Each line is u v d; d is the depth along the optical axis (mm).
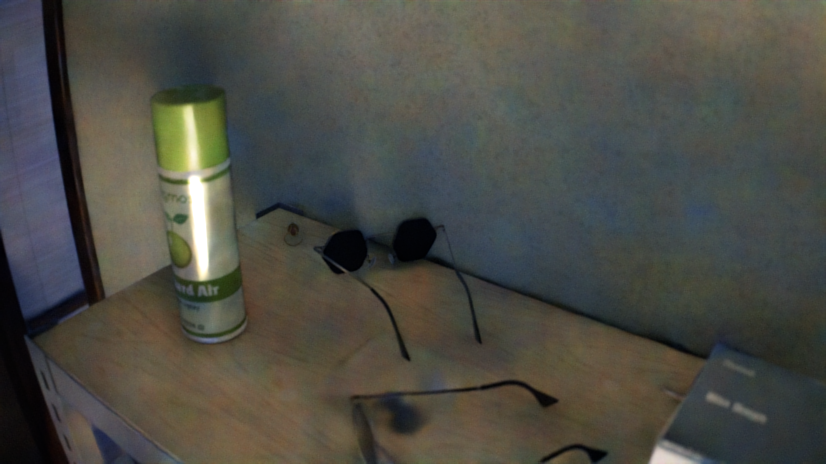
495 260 658
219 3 742
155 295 616
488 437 469
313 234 727
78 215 1109
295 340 564
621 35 505
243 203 846
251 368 530
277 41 713
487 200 637
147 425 465
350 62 668
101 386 498
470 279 654
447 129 633
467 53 591
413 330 580
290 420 480
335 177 738
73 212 1117
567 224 598
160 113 467
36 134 1942
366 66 659
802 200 464
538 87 564
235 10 732
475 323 566
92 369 516
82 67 965
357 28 647
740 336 535
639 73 509
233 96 785
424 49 614
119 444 495
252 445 455
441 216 675
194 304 537
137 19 842
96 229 1115
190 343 554
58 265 2148
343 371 530
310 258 683
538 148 587
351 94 683
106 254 1125
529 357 549
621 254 577
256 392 505
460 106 616
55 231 2104
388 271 664
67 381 515
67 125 1026
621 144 540
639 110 520
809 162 450
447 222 674
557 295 631
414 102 643
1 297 1847
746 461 293
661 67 496
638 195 548
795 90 438
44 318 2064
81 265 1174
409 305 613
